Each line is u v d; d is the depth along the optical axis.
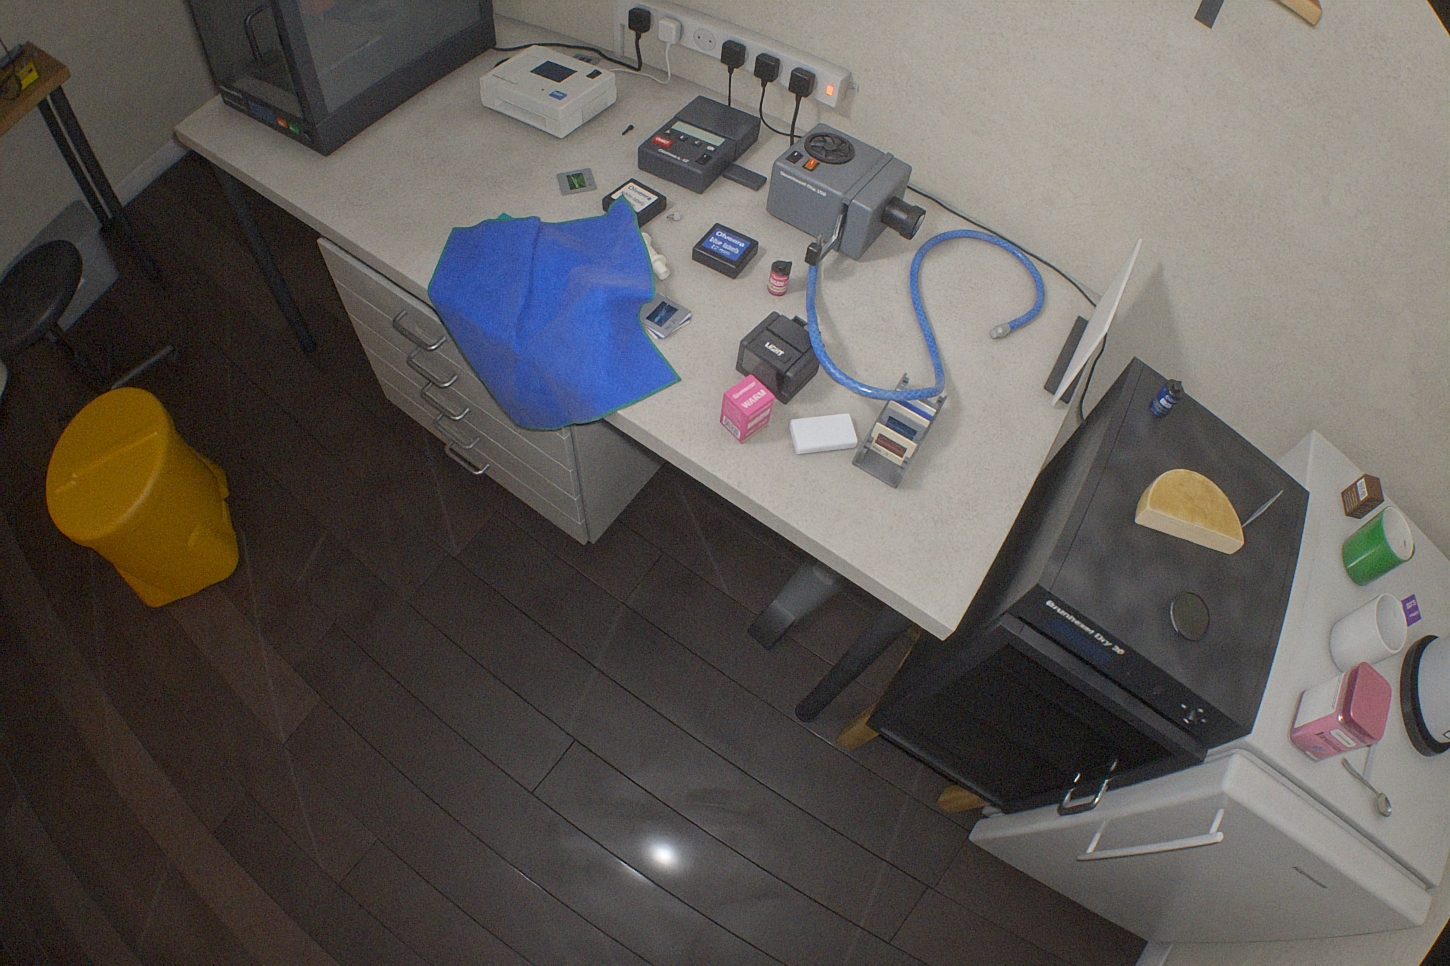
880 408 0.920
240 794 1.343
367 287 1.275
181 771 1.345
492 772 1.424
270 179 1.083
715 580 1.638
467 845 1.351
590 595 1.609
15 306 1.233
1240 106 0.677
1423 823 0.592
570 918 1.298
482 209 1.048
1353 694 0.574
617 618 1.589
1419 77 0.453
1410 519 0.815
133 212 2.134
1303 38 0.547
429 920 1.270
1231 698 0.621
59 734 1.330
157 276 1.973
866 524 0.849
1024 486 0.882
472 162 1.098
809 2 0.967
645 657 1.554
